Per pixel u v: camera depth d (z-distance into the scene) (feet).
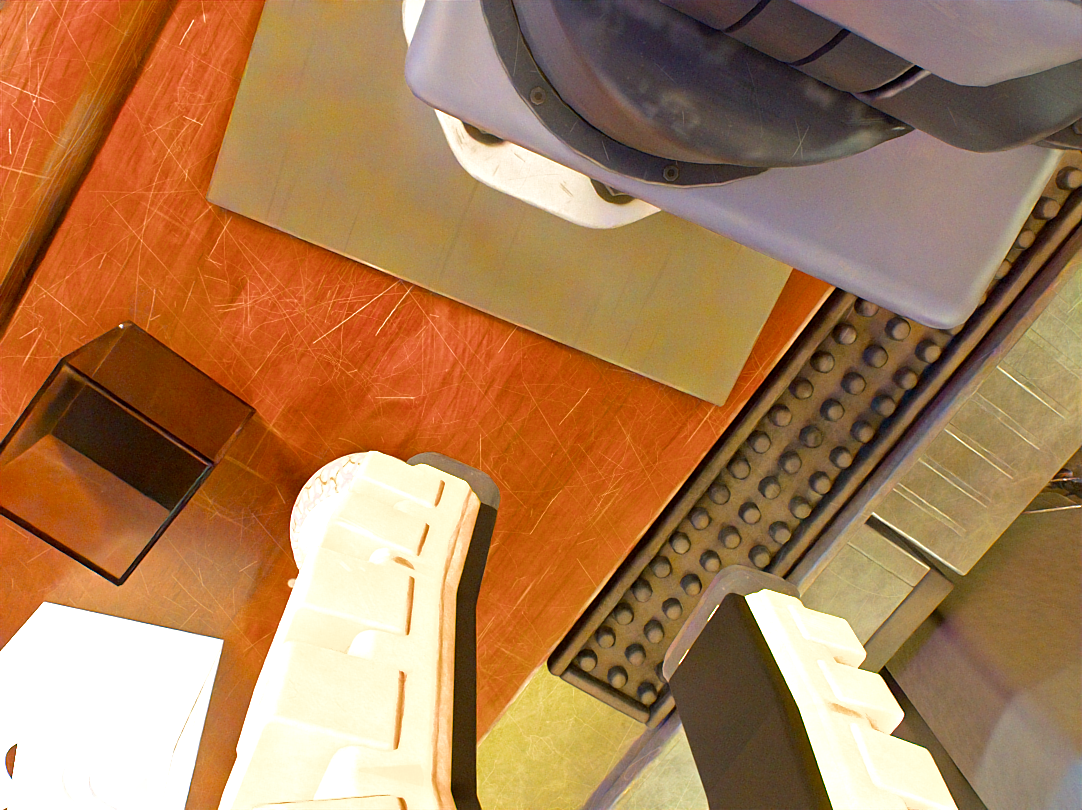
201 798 1.717
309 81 1.272
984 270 0.809
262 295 1.412
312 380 1.463
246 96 1.273
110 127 1.316
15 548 1.521
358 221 1.341
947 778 4.336
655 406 1.522
